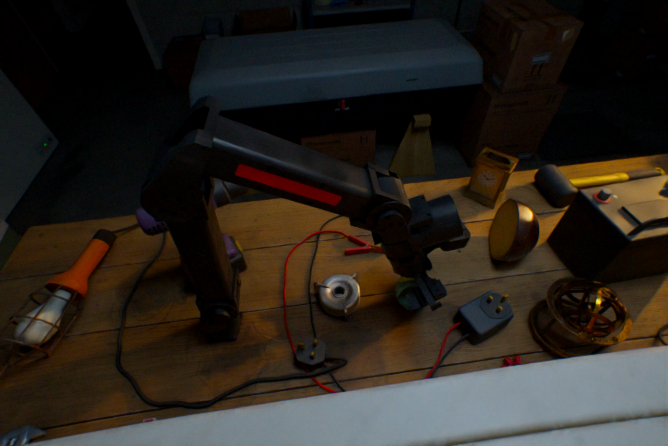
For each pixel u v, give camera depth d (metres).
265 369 0.609
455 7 3.390
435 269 0.736
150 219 0.557
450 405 0.246
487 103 1.988
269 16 3.128
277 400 0.576
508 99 1.968
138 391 0.586
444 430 0.236
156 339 0.652
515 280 0.712
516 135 2.168
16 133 2.229
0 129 2.123
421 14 3.396
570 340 0.627
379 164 2.369
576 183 0.849
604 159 2.333
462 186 0.901
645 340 0.625
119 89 3.190
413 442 0.232
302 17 3.268
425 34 1.856
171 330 0.663
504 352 0.616
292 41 1.847
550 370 0.259
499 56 1.907
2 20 2.820
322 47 1.785
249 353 0.629
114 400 0.584
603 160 2.327
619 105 2.757
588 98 2.843
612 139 2.432
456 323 0.634
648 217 0.603
